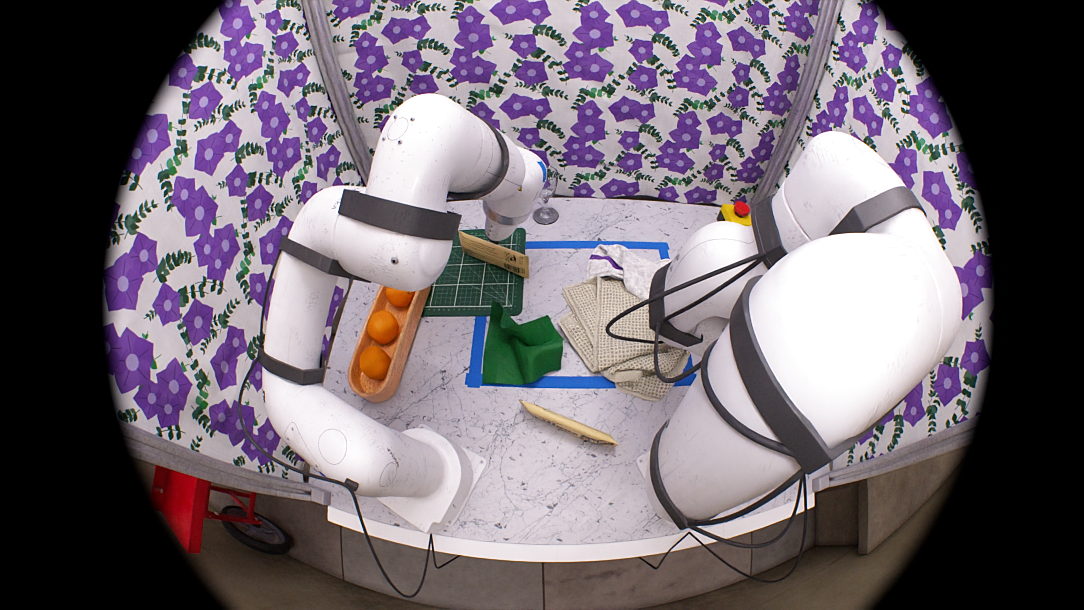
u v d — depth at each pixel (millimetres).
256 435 327
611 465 465
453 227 249
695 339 304
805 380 76
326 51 364
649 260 638
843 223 115
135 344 119
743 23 347
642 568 950
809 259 83
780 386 85
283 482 331
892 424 277
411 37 412
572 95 544
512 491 446
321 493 396
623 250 645
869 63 217
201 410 220
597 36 431
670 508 178
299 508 1007
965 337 141
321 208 229
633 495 437
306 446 215
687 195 745
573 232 711
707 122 563
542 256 676
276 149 363
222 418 259
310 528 962
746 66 434
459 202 773
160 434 138
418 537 400
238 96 228
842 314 66
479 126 249
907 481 549
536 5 385
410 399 522
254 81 249
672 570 930
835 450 67
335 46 383
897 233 86
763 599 582
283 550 743
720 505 134
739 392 107
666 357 530
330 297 296
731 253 219
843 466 376
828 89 363
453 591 897
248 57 210
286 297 239
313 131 458
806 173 142
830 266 74
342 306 1265
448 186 243
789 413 80
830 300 70
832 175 122
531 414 511
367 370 483
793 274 87
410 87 513
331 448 214
